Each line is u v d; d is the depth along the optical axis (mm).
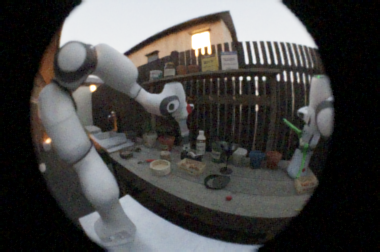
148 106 503
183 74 802
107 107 1946
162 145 919
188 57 972
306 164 318
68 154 173
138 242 244
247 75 654
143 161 737
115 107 1784
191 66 795
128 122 1584
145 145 1080
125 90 348
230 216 303
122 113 1659
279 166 530
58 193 691
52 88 138
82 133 224
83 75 186
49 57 1132
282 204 245
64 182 989
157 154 884
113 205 246
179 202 445
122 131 1719
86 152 253
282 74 577
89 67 190
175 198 439
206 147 974
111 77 278
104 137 1575
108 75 270
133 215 401
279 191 327
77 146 196
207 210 356
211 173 605
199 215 393
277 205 254
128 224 289
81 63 157
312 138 216
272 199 300
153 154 882
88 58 171
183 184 517
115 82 296
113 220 239
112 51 253
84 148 229
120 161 717
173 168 677
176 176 589
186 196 428
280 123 630
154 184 509
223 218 331
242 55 723
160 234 309
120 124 1734
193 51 937
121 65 279
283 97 599
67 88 183
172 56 1035
